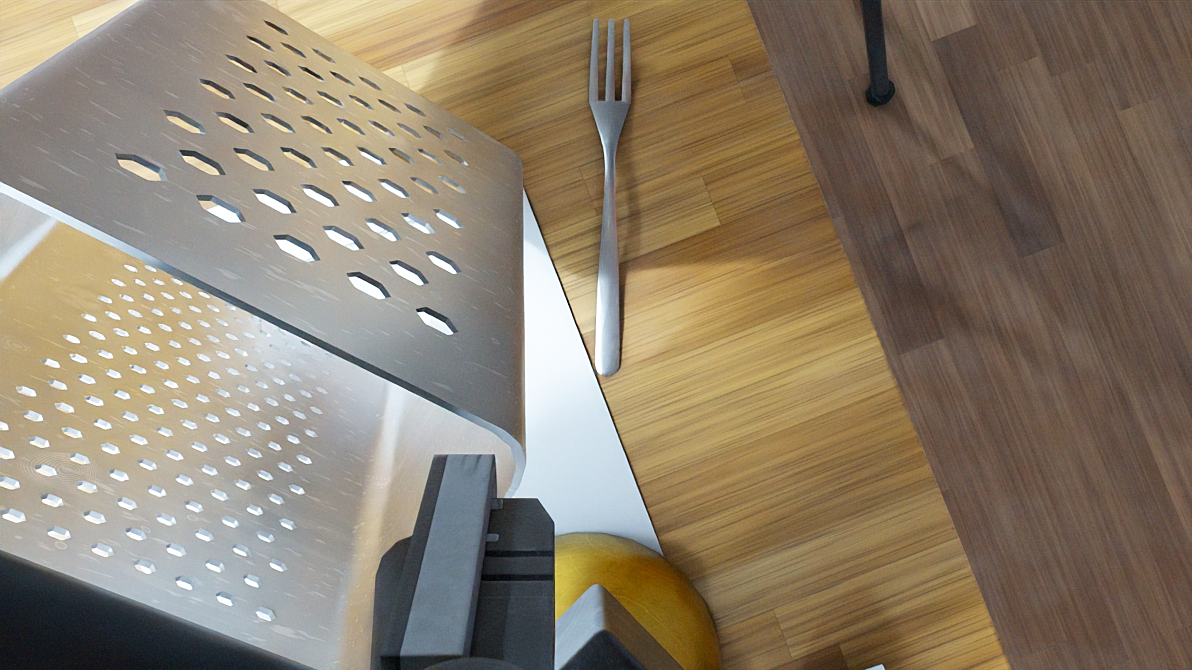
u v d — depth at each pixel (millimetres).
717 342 426
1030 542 1337
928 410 1344
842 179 1359
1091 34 1373
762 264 428
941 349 1349
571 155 429
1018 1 1374
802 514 423
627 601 379
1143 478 1343
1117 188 1363
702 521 422
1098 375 1350
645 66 432
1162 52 1373
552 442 421
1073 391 1348
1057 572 1335
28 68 428
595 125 430
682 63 432
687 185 429
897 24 1370
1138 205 1362
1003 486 1340
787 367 426
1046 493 1341
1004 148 1364
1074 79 1370
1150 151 1366
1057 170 1363
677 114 431
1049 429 1345
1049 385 1348
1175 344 1353
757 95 432
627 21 423
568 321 424
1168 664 1331
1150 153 1366
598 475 421
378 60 430
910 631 421
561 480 421
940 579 422
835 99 1364
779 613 421
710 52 432
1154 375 1351
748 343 426
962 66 1369
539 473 421
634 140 430
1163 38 1374
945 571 422
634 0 433
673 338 426
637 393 425
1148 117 1368
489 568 99
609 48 426
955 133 1364
